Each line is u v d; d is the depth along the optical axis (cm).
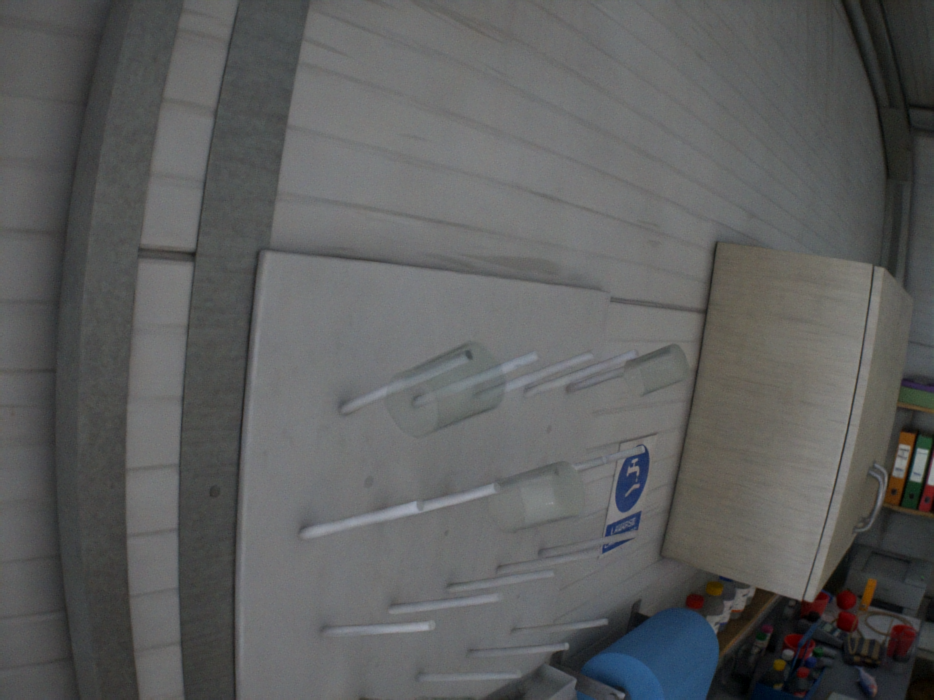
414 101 59.0
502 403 73.9
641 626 105.5
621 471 101.9
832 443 102.3
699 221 108.9
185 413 47.5
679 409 115.2
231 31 44.3
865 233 243.3
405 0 55.7
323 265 53.2
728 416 114.2
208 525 50.3
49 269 44.3
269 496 52.9
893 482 264.2
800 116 149.7
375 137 56.4
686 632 102.4
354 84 53.8
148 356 44.7
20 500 44.6
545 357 78.5
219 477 50.5
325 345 54.8
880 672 177.1
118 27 39.4
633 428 102.6
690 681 96.2
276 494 53.4
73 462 42.0
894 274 289.2
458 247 66.6
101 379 42.0
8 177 40.3
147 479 45.9
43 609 46.4
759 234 134.1
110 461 43.3
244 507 51.3
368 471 60.7
